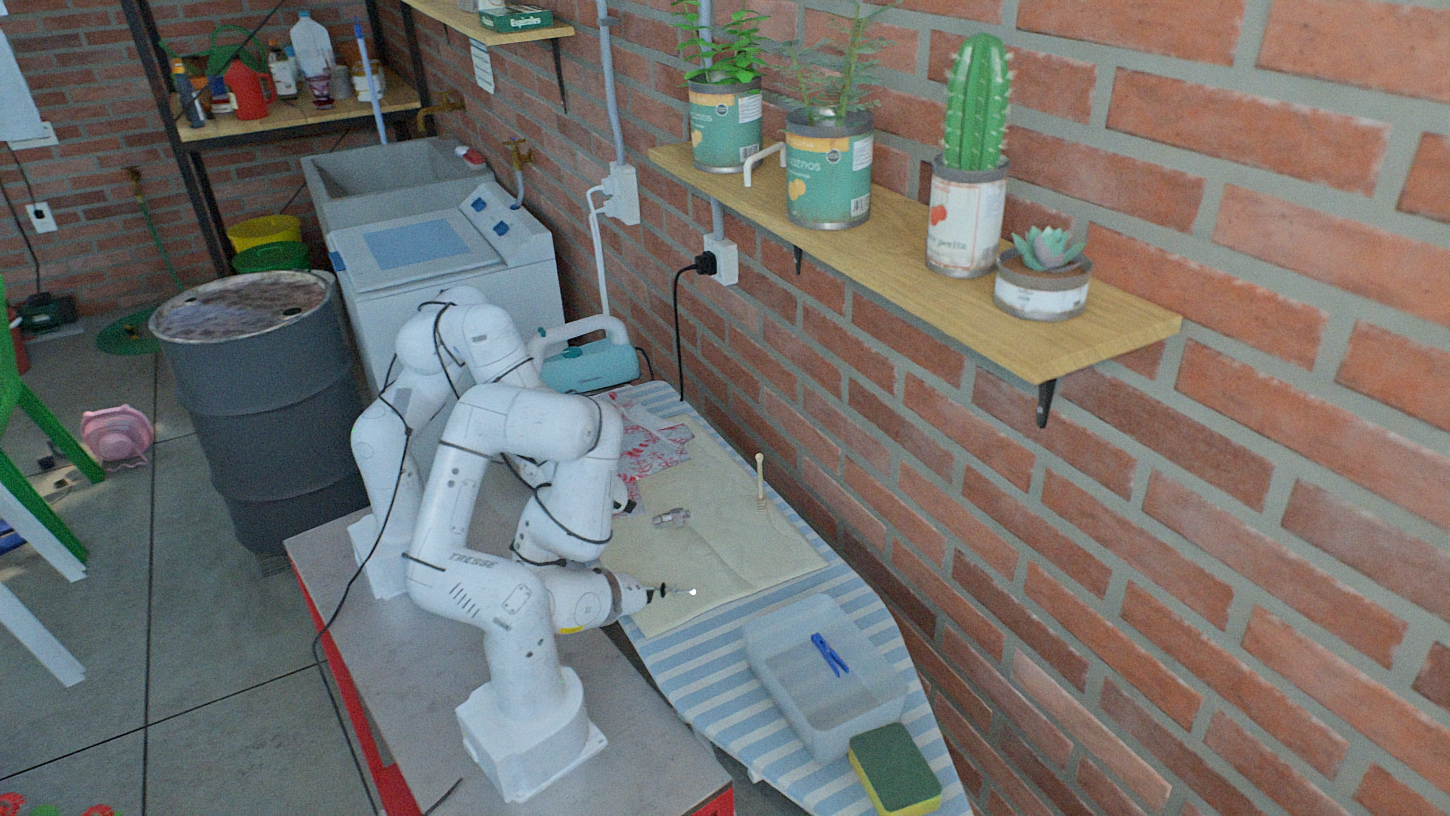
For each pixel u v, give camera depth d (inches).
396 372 95.02
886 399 51.42
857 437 55.37
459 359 53.09
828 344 55.28
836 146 38.93
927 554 51.87
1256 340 30.14
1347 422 28.19
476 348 45.66
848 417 55.79
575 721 43.04
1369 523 28.48
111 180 162.14
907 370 48.78
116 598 102.83
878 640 47.96
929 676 55.70
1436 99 23.75
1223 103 28.92
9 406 107.22
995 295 33.67
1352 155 25.95
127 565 107.71
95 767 83.29
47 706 89.69
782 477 66.65
